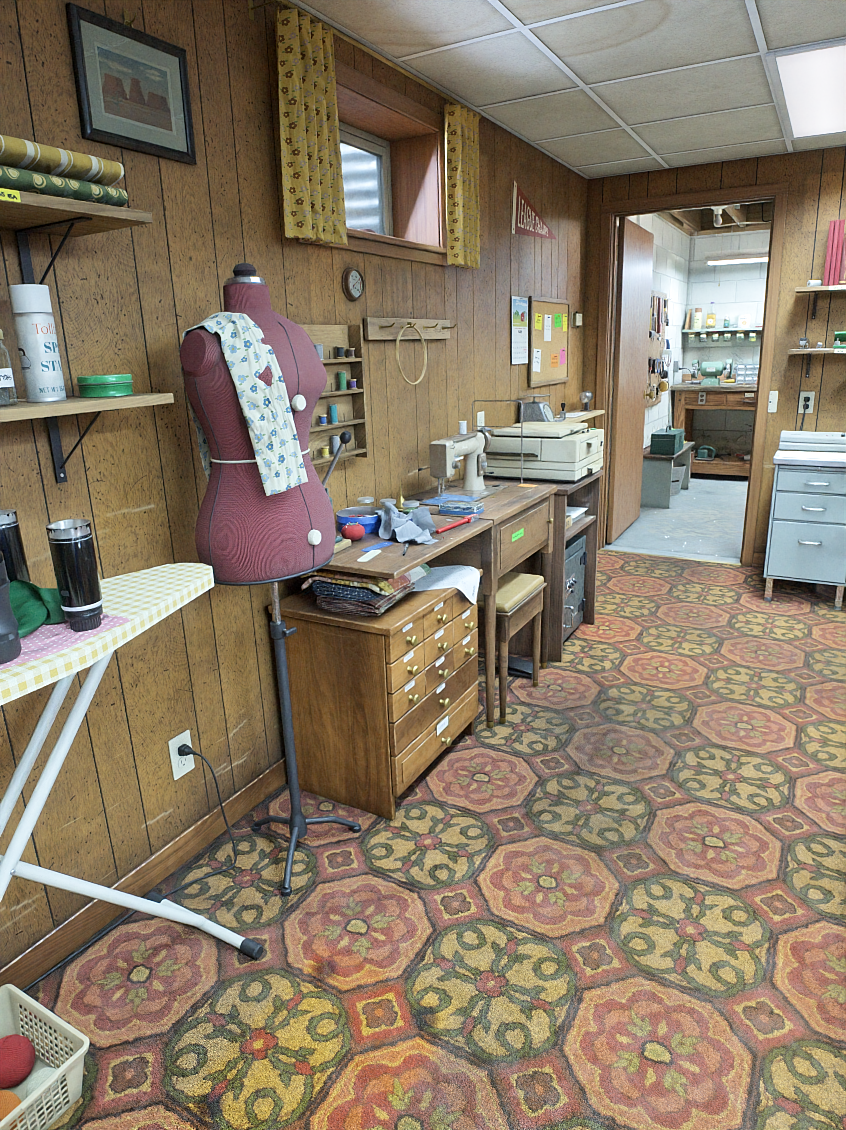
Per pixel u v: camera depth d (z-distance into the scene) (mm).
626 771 2227
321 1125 1220
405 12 1959
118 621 1205
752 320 6751
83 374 1483
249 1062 1338
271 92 1848
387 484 2573
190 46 1609
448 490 2745
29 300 1227
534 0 1910
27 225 1273
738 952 1542
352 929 1651
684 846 1882
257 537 1516
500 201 3110
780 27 2102
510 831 1971
